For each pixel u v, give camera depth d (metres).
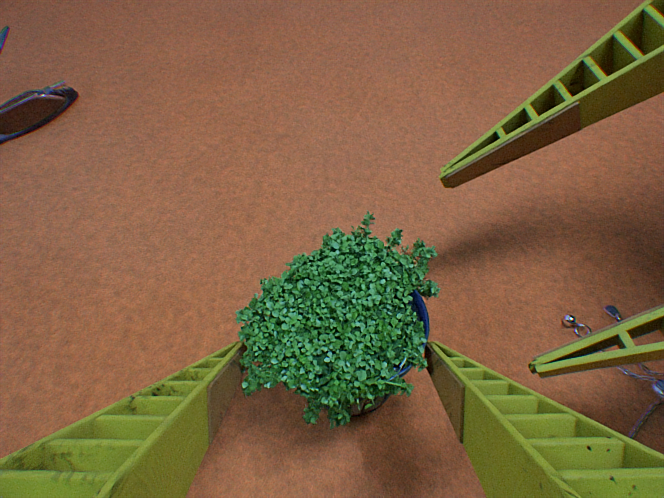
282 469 0.185
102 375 0.208
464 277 0.249
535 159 0.316
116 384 0.206
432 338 0.225
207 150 0.313
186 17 0.441
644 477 0.076
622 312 0.237
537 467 0.080
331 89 0.365
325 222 0.273
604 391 0.210
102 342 0.219
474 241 0.266
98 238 0.260
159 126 0.329
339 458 0.188
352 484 0.182
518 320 0.233
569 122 0.169
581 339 0.134
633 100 0.168
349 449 0.191
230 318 0.229
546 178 0.304
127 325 0.225
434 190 0.293
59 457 0.088
